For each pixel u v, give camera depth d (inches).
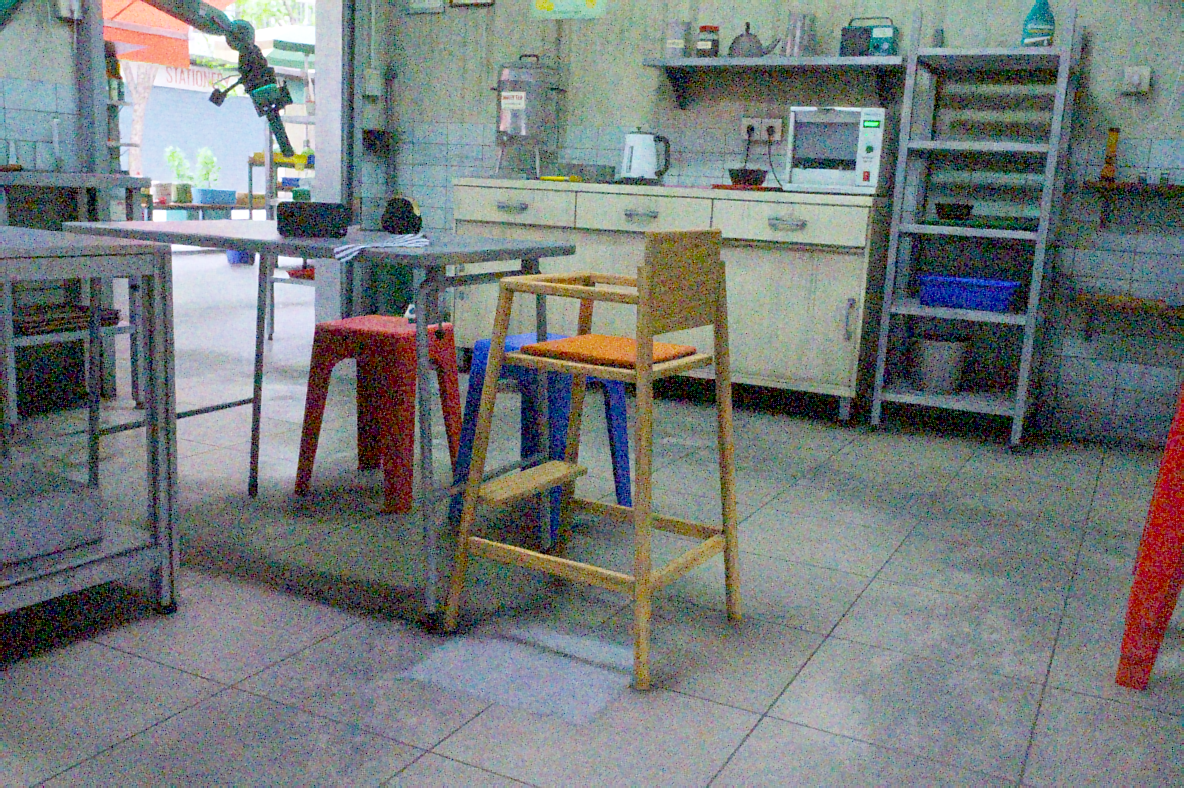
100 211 156.80
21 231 85.49
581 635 84.80
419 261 76.04
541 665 79.21
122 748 65.35
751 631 87.16
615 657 81.15
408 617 86.67
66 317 142.37
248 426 147.76
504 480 87.38
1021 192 165.20
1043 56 147.13
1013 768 67.99
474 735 68.84
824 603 93.88
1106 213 160.27
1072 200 162.20
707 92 185.09
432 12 206.64
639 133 183.35
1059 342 165.98
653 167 184.78
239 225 99.87
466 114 207.15
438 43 207.57
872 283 163.50
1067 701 77.54
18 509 77.08
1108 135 154.06
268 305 221.37
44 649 77.98
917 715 74.35
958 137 168.07
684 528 89.54
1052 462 149.42
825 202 159.90
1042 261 148.90
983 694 78.00
